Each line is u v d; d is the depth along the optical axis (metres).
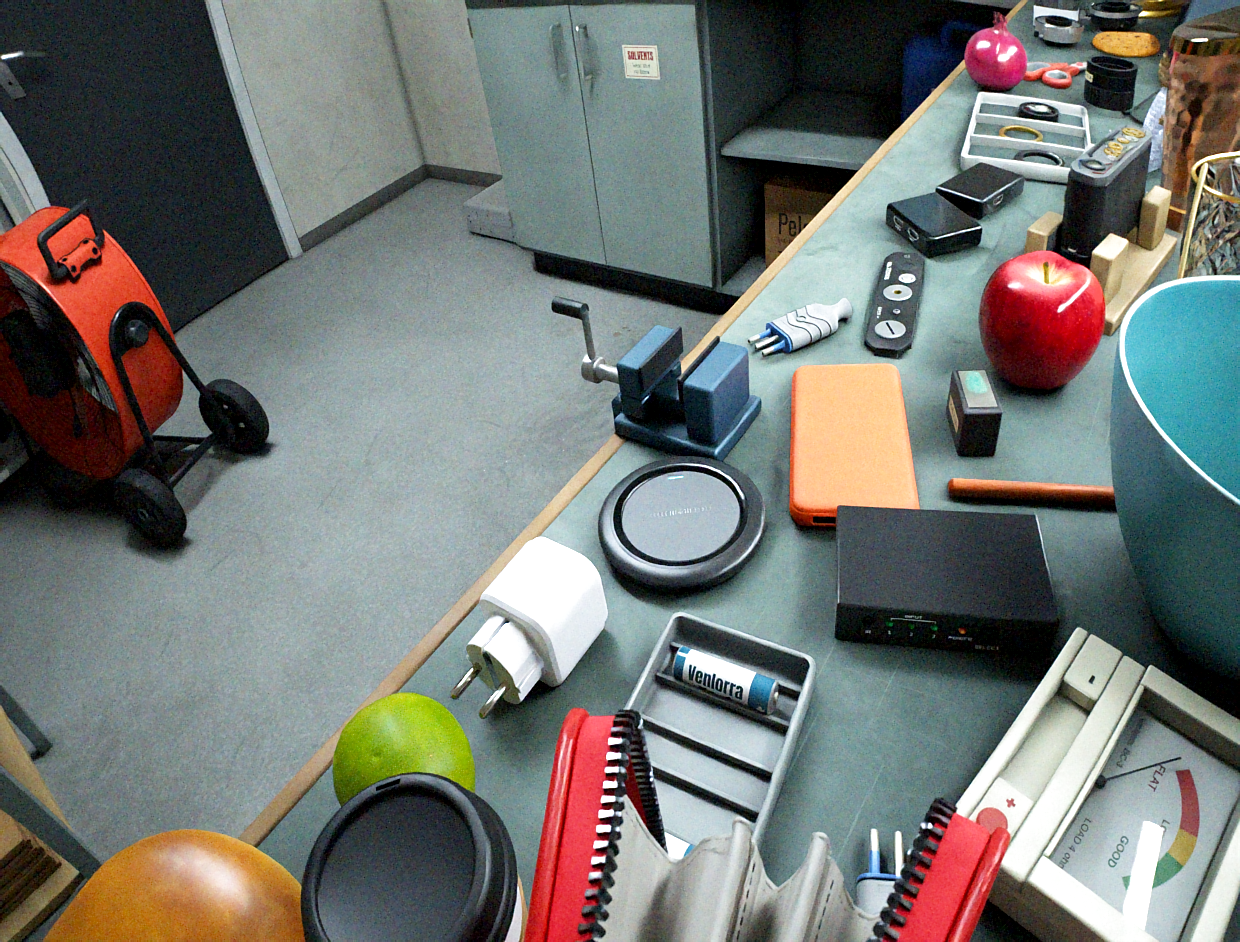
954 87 0.916
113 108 2.367
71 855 0.989
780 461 0.475
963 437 0.445
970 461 0.450
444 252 2.946
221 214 2.844
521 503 1.829
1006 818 0.267
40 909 1.001
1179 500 0.264
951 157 0.763
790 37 2.153
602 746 0.133
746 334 0.585
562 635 0.360
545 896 0.115
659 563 0.410
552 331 2.395
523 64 2.176
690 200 2.087
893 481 0.424
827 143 1.908
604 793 0.126
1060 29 0.997
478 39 2.223
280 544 1.856
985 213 0.656
